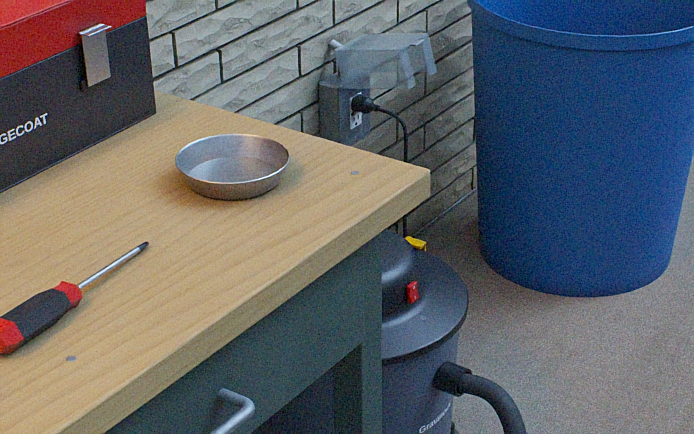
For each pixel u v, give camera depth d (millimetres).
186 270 1266
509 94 2577
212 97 2238
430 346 2012
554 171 2613
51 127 1418
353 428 1598
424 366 2045
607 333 2669
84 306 1212
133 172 1430
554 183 2629
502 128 2637
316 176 1428
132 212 1358
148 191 1395
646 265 2783
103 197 1383
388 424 2067
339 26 2485
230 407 1298
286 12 2335
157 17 2063
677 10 2795
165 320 1195
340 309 1417
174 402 1218
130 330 1181
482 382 2054
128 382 1119
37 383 1114
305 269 1295
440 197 3031
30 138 1398
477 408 2458
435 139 2928
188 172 1420
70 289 1197
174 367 1166
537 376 2544
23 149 1395
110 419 1113
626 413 2452
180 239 1314
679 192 2743
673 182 2696
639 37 2428
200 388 1246
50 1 1377
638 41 2432
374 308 1523
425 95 2846
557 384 2524
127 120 1514
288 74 2396
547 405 2469
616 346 2631
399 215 1418
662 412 2456
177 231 1327
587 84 2487
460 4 2835
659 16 2833
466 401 2476
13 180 1396
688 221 3052
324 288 1377
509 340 2643
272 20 2326
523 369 2562
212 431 1223
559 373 2553
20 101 1370
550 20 2889
